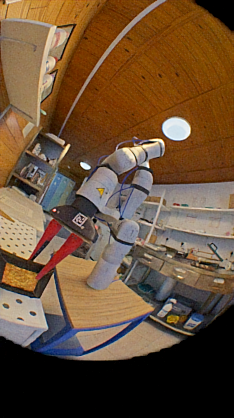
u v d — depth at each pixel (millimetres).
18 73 274
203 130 780
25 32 118
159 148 492
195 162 1200
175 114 845
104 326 108
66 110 1504
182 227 1371
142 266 1317
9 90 382
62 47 471
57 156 2112
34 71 259
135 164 363
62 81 1004
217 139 731
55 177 4650
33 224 626
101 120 1422
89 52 647
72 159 3462
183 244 1176
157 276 1148
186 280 493
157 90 742
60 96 1276
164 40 344
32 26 103
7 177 1216
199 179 1431
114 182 297
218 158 888
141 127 1222
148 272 1265
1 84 319
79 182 5594
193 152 1090
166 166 1639
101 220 280
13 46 159
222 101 431
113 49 567
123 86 861
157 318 338
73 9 176
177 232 1395
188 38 227
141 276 1319
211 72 327
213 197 1139
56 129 2150
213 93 439
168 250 1309
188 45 276
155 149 469
